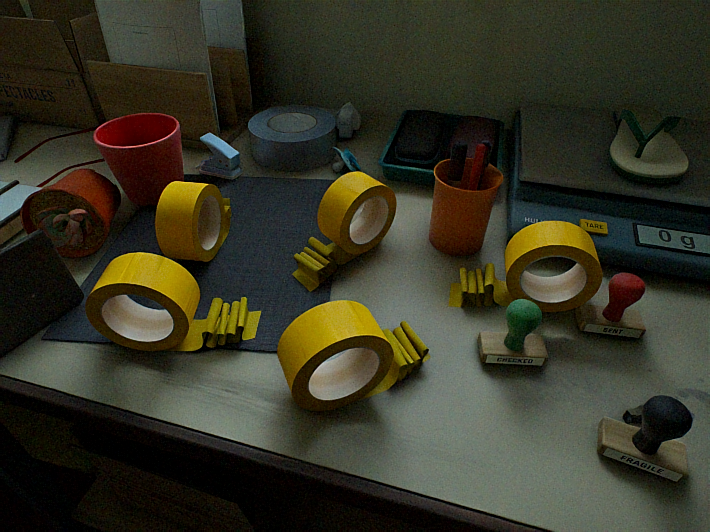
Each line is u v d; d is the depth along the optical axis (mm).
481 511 335
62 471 1171
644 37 717
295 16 840
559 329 470
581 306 471
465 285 486
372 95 893
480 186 538
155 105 741
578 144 639
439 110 876
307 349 346
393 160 734
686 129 681
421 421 389
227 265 538
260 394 408
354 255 554
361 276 529
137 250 558
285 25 855
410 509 337
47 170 709
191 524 822
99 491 898
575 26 733
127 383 415
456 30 783
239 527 746
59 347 445
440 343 454
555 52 763
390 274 532
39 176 695
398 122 787
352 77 882
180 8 664
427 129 729
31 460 754
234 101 782
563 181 567
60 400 401
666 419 321
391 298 502
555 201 574
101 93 755
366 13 805
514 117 782
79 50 735
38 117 828
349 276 529
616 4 701
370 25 815
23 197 604
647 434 341
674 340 460
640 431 352
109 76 731
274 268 535
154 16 668
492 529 326
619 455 356
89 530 927
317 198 651
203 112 725
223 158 672
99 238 550
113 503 881
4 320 424
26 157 740
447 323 474
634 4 695
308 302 493
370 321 372
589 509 336
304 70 899
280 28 861
